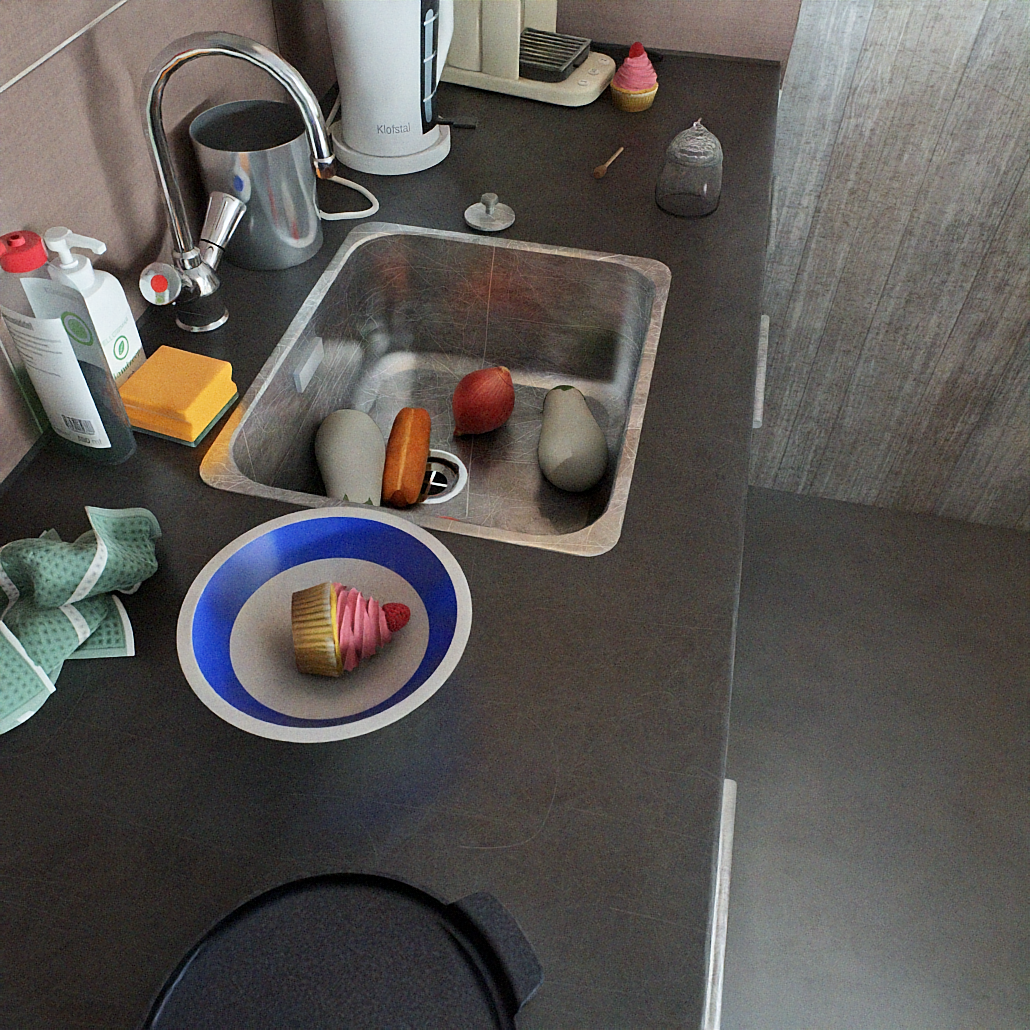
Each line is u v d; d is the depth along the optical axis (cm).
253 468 89.4
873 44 136.6
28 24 73.5
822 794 155.1
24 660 65.1
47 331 71.1
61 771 62.6
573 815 61.0
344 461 98.3
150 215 94.7
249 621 66.0
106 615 69.6
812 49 138.9
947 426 181.0
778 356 178.3
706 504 79.8
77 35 79.5
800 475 198.2
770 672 171.1
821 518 197.0
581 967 54.7
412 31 106.7
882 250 158.6
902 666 172.3
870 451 189.5
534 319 112.4
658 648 69.8
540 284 108.9
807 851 148.6
